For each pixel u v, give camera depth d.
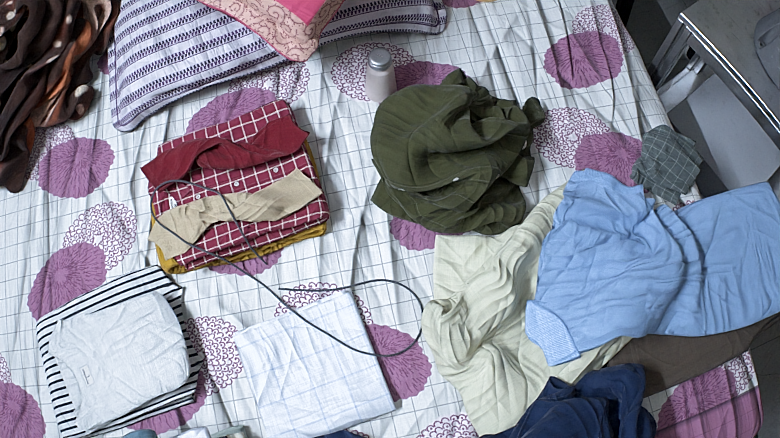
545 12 1.131
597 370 0.855
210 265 0.952
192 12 1.036
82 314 0.890
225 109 1.057
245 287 0.945
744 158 1.299
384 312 0.931
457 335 0.851
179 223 0.927
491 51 1.097
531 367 0.881
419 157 0.895
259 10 0.849
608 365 0.887
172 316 0.889
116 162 1.022
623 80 1.079
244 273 0.953
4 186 0.989
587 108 1.056
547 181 1.006
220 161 0.950
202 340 0.915
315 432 0.855
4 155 0.950
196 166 0.980
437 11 1.101
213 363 0.902
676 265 0.841
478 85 1.071
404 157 0.886
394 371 0.899
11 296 0.934
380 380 0.882
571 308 0.867
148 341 0.877
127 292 0.922
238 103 1.061
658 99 1.075
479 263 0.949
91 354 0.872
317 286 0.946
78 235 0.975
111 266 0.956
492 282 0.876
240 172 0.977
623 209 0.932
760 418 0.859
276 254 0.964
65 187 1.007
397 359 0.905
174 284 0.936
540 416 0.804
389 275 0.951
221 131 0.993
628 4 1.467
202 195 0.959
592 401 0.785
